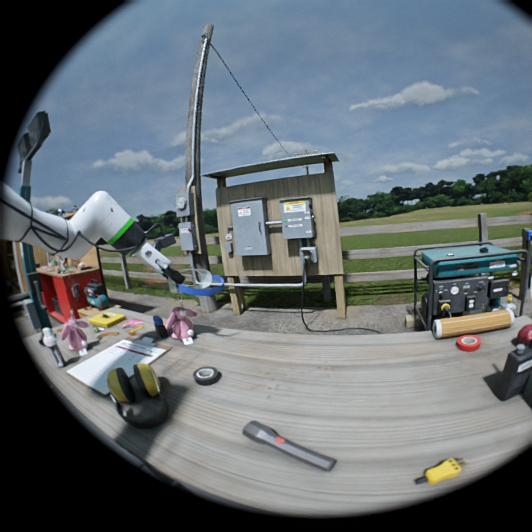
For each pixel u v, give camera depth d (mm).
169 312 3052
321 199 2661
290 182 2717
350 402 382
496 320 536
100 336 596
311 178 2666
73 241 382
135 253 533
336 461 227
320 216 2677
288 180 2720
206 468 191
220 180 2921
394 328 2310
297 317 2886
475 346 477
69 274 1796
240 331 764
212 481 165
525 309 2007
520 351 274
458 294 1659
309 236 2578
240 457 230
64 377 302
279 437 261
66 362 371
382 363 516
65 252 379
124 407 290
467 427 242
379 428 295
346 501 142
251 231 2715
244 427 280
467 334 558
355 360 547
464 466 160
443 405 320
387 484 165
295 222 2598
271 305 3402
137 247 560
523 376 264
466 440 213
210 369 485
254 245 2720
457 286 1658
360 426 308
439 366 455
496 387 319
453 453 195
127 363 465
